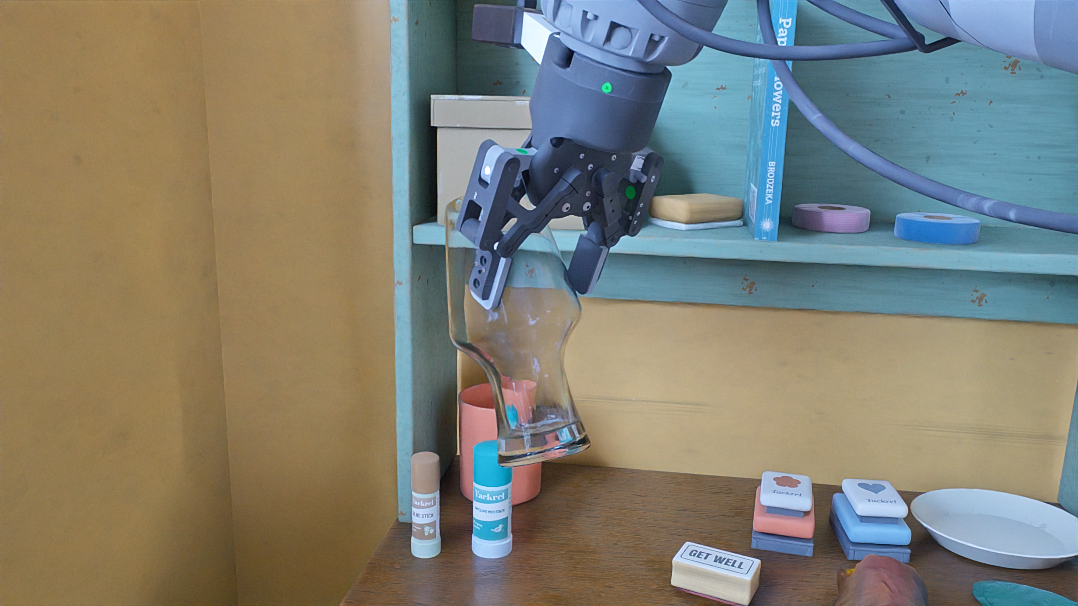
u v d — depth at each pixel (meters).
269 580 1.093
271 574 1.090
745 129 0.853
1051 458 0.920
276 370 1.026
